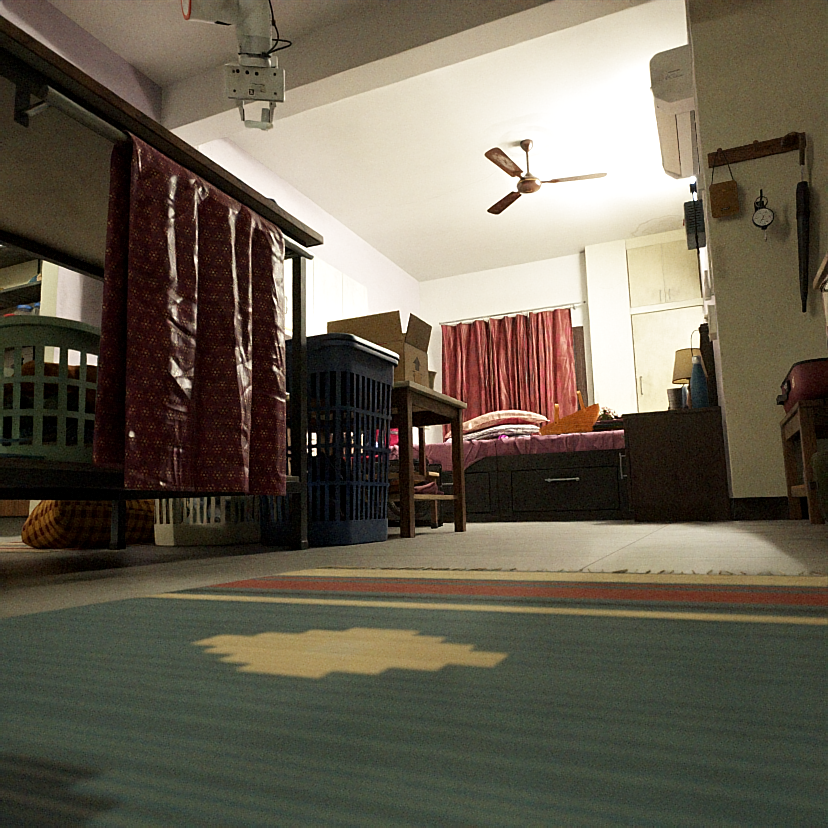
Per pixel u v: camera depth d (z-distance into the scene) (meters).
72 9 3.740
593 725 0.232
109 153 1.168
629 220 6.702
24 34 0.893
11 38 0.879
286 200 5.722
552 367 7.431
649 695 0.267
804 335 2.902
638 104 4.762
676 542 1.378
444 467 4.045
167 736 0.232
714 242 3.101
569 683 0.288
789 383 2.485
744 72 3.133
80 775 0.199
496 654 0.348
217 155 4.918
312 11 3.800
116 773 0.199
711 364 3.498
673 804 0.170
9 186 1.275
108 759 0.211
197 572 0.944
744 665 0.312
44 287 3.633
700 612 0.466
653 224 6.812
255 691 0.288
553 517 3.760
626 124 5.009
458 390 7.800
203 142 4.519
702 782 0.182
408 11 3.690
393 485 2.084
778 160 3.027
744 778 0.184
